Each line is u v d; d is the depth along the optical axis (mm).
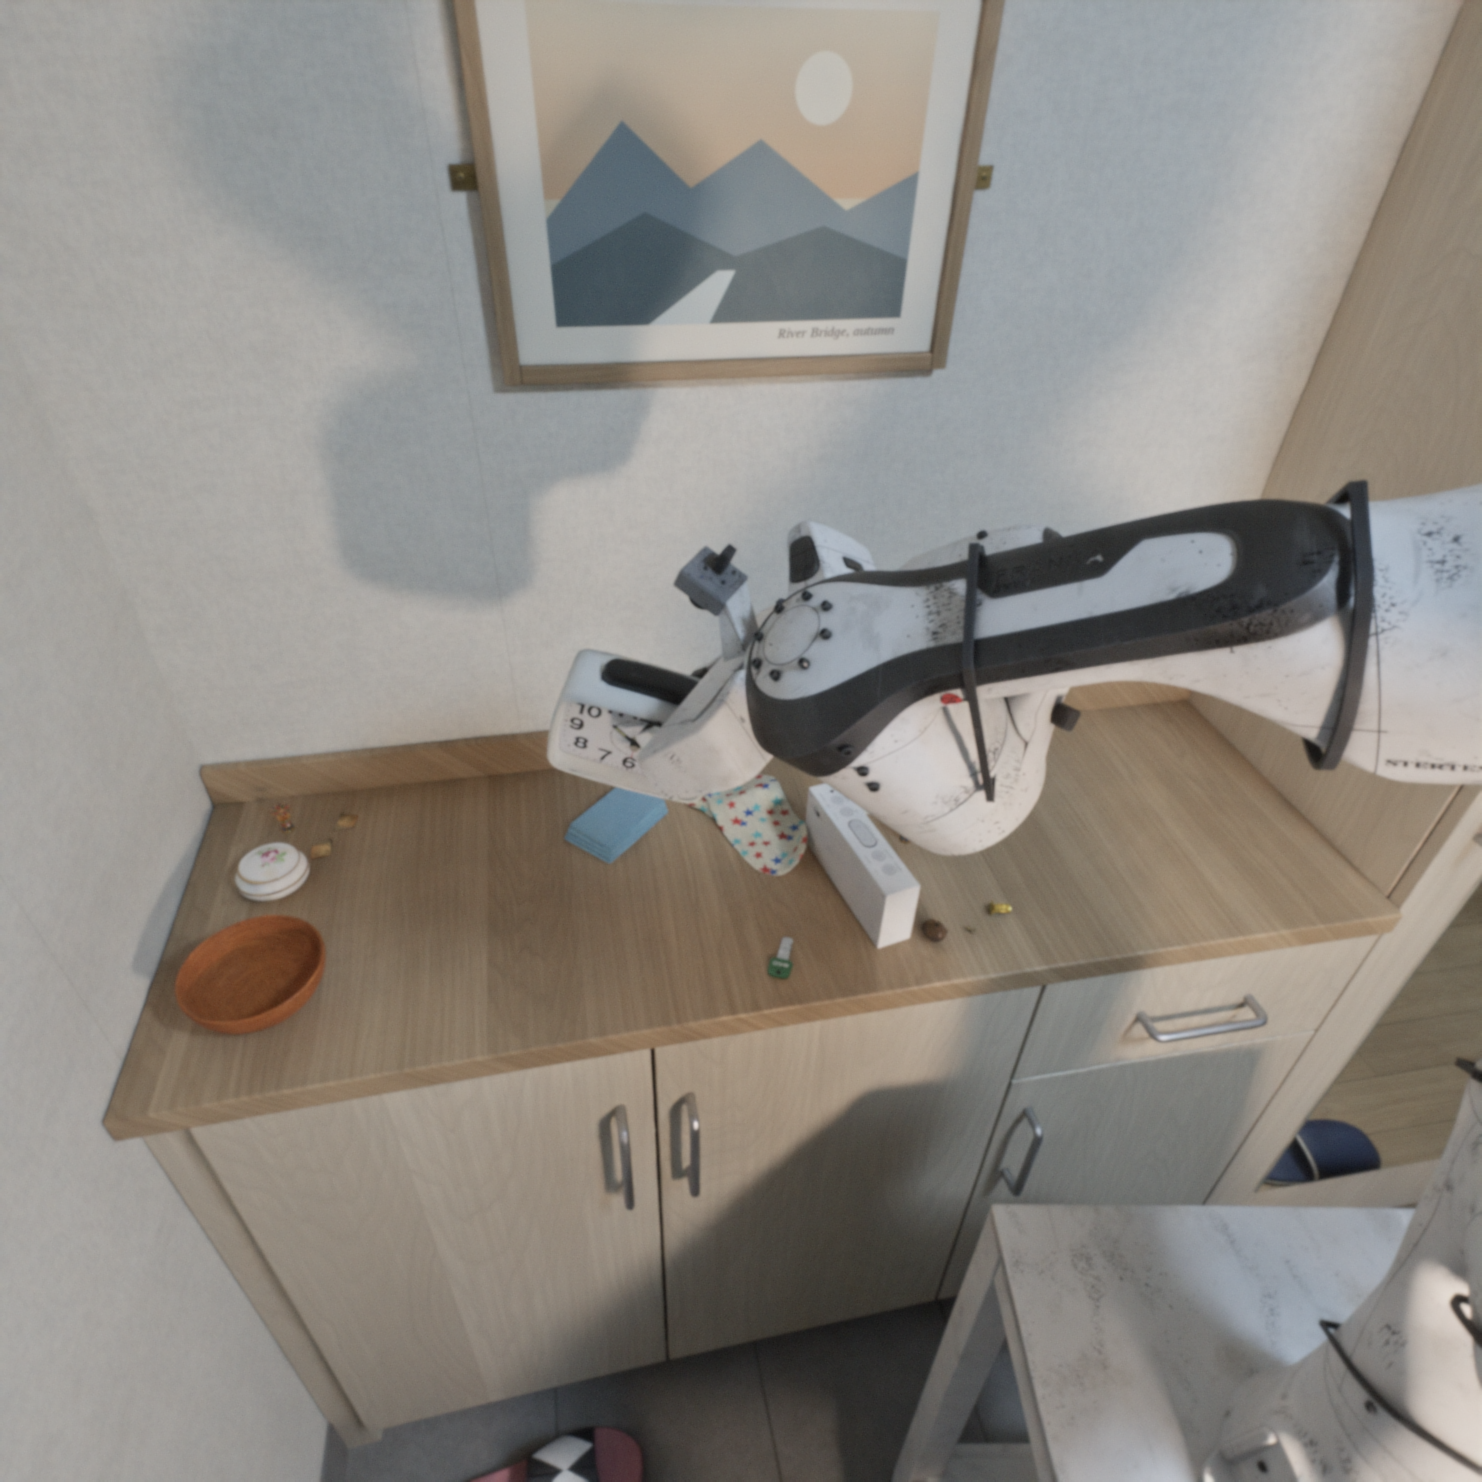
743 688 597
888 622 412
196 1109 805
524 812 1097
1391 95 902
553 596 1034
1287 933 988
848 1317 1404
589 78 757
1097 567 369
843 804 1003
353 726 1084
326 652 1021
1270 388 1061
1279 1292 786
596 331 869
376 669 1045
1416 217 923
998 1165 1202
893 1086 1034
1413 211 926
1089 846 1078
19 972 705
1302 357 1046
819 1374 1438
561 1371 1307
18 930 709
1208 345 1014
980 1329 902
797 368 919
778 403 955
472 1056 845
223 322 816
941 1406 1022
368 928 956
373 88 742
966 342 957
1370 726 343
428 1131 907
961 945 959
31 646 766
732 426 959
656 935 958
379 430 893
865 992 910
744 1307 1307
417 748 1105
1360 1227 830
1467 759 340
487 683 1085
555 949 941
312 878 1008
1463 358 890
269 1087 818
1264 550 336
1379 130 918
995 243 905
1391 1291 566
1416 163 919
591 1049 869
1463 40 869
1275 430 1095
